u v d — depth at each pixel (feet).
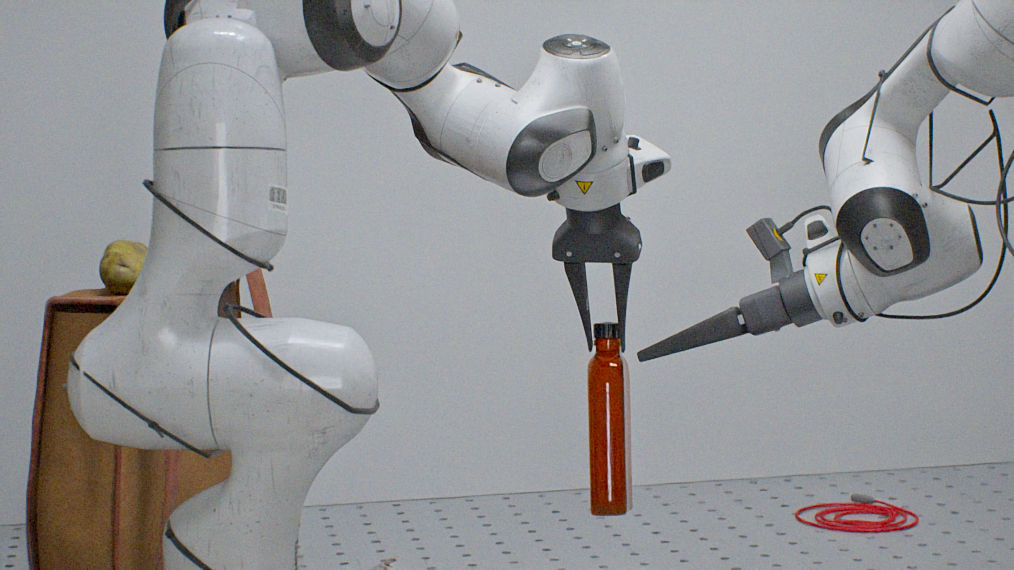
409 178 9.765
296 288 9.735
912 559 8.705
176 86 5.747
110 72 9.467
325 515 9.687
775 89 10.023
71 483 7.849
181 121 5.728
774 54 10.001
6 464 9.598
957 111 10.197
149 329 5.726
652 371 10.086
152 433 5.778
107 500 7.813
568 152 7.079
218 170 5.709
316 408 5.712
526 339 9.957
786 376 10.208
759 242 7.624
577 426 10.053
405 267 9.813
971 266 7.378
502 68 9.779
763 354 10.174
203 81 5.721
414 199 9.781
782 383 10.209
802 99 10.053
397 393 9.879
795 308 7.570
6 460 9.596
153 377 5.724
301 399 5.702
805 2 9.997
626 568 8.664
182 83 5.738
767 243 7.614
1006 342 10.388
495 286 9.899
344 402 5.709
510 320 9.932
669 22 9.892
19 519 9.639
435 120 7.207
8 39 9.372
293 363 5.707
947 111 10.188
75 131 9.472
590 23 9.826
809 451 10.276
